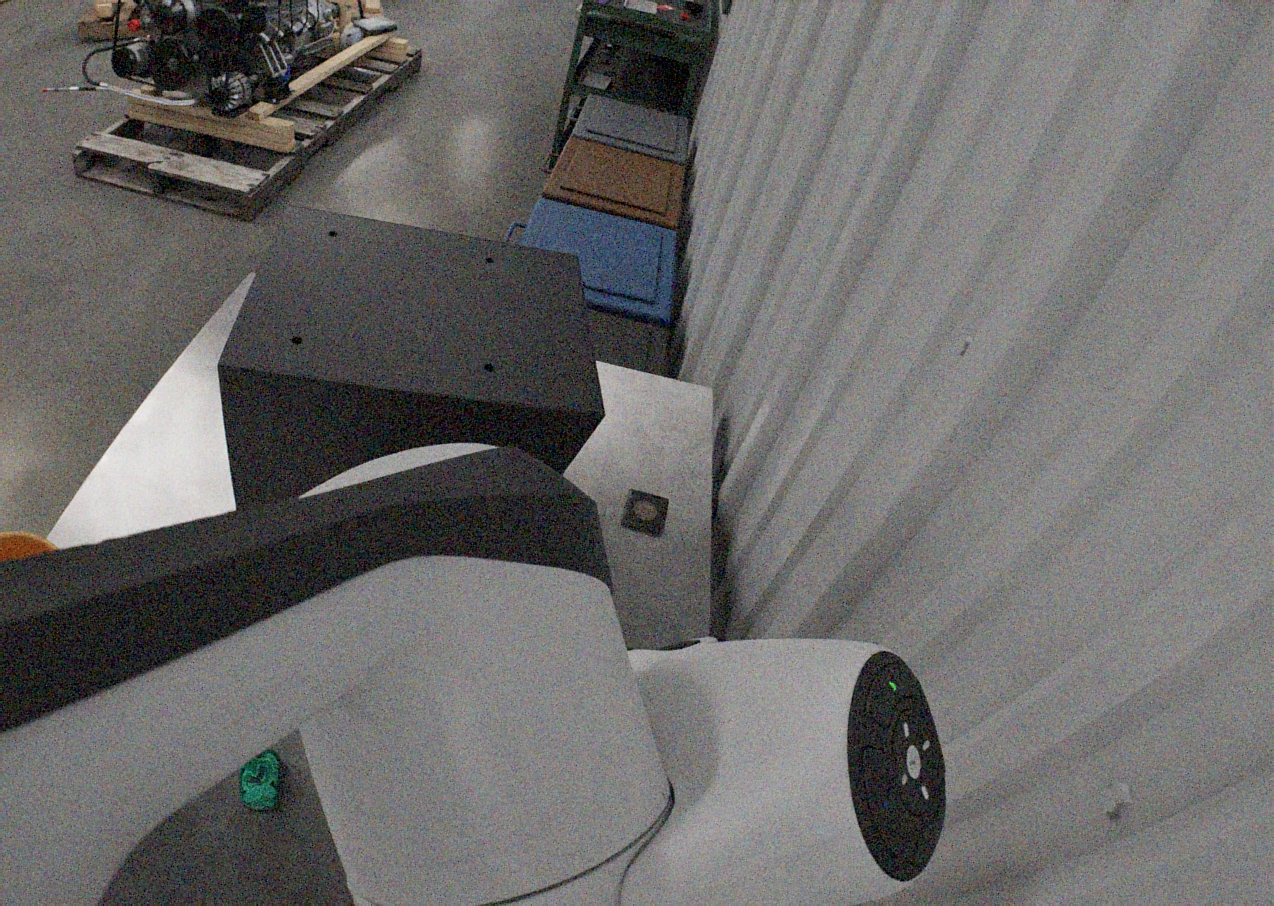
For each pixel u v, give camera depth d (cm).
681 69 329.0
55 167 216.8
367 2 401.6
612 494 78.8
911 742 17.5
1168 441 23.2
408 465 16.0
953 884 25.6
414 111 333.8
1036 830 22.5
